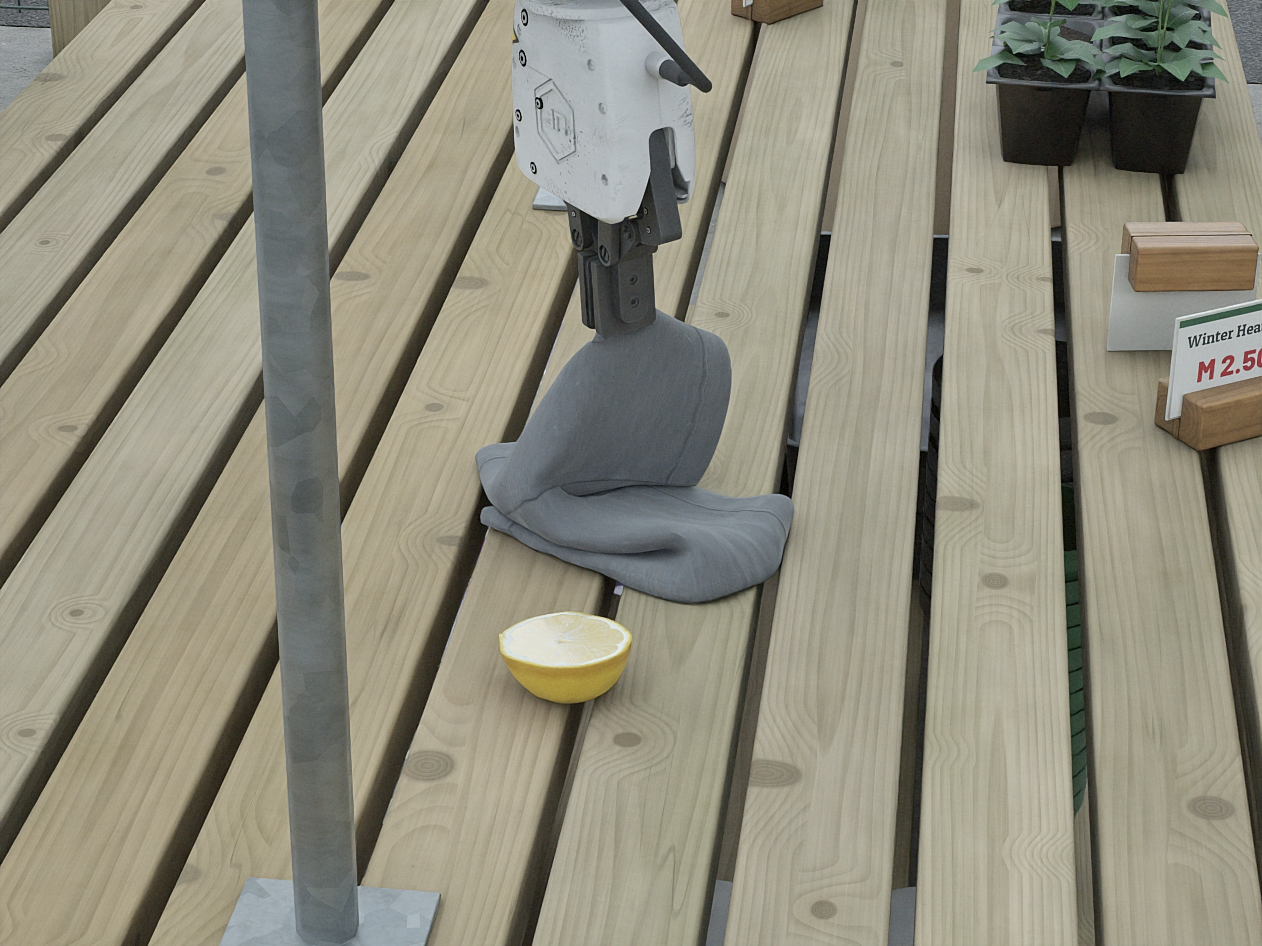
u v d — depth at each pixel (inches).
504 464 53.72
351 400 59.82
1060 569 53.27
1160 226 61.68
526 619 49.53
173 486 56.08
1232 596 53.78
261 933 42.28
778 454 57.80
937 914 43.14
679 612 51.63
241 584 52.45
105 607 51.61
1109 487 56.40
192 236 68.25
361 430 58.52
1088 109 77.36
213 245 67.91
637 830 45.16
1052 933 42.71
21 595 51.99
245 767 46.75
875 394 60.32
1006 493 56.12
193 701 48.64
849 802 45.95
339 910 41.77
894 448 57.93
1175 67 71.31
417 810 45.63
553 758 47.16
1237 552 53.96
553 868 44.21
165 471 56.69
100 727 47.84
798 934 42.65
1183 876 44.10
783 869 44.21
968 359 62.02
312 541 38.84
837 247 67.94
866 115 76.71
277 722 48.04
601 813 45.60
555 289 65.49
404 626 51.08
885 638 50.83
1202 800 46.07
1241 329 58.00
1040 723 48.22
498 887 43.70
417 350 64.01
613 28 48.71
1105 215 70.06
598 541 52.50
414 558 53.43
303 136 36.17
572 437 53.01
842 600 52.09
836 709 48.59
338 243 68.45
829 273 66.46
